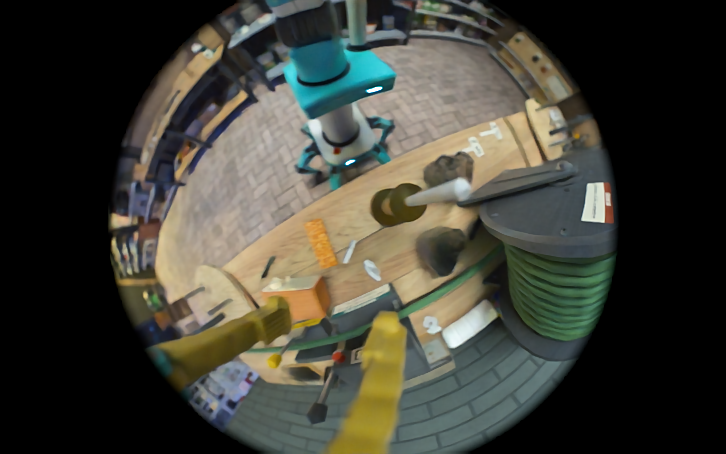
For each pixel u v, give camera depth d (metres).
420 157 0.327
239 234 1.167
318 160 1.116
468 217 0.335
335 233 0.342
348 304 0.330
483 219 0.205
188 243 1.199
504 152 0.318
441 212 0.335
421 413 0.159
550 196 0.104
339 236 0.342
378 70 0.274
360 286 0.350
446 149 0.324
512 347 0.193
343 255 0.345
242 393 0.491
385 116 1.081
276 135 1.102
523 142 0.311
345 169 1.117
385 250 0.343
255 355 0.386
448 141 0.323
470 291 0.348
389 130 0.865
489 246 0.339
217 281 0.308
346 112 0.465
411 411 0.180
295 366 0.365
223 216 1.159
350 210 0.338
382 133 0.948
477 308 0.321
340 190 0.336
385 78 0.284
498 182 0.271
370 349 0.058
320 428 0.147
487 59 0.922
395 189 0.177
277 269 0.351
